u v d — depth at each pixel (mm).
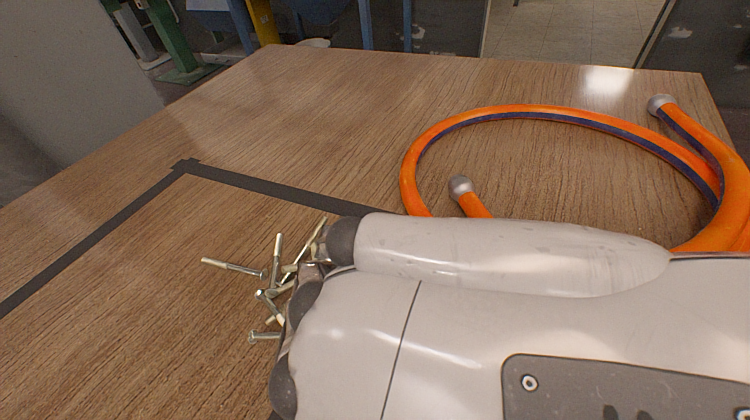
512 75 477
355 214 314
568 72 464
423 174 344
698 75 419
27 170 486
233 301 261
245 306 257
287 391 83
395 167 358
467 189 291
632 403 55
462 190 292
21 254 328
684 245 215
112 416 211
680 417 52
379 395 71
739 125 1541
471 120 387
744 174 248
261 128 451
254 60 643
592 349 60
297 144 412
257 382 216
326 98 493
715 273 60
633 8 2742
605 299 64
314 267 136
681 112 333
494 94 444
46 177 510
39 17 521
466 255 74
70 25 558
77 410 216
